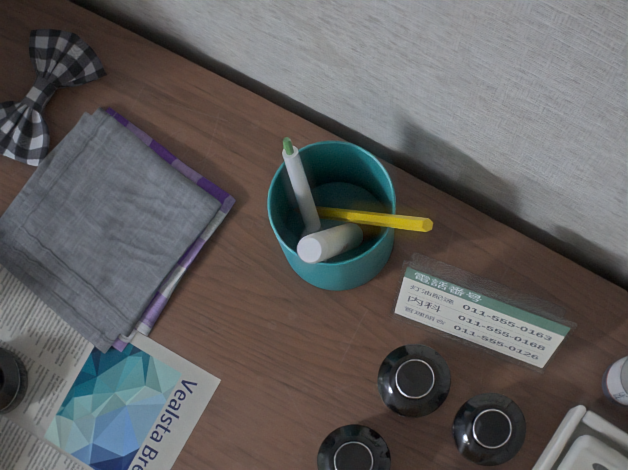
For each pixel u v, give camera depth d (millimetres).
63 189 768
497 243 748
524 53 496
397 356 712
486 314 679
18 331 759
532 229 772
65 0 809
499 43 501
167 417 739
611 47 439
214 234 763
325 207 716
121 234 759
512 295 740
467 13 489
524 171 660
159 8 748
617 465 664
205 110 782
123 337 750
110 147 772
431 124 673
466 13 489
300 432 732
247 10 653
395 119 704
